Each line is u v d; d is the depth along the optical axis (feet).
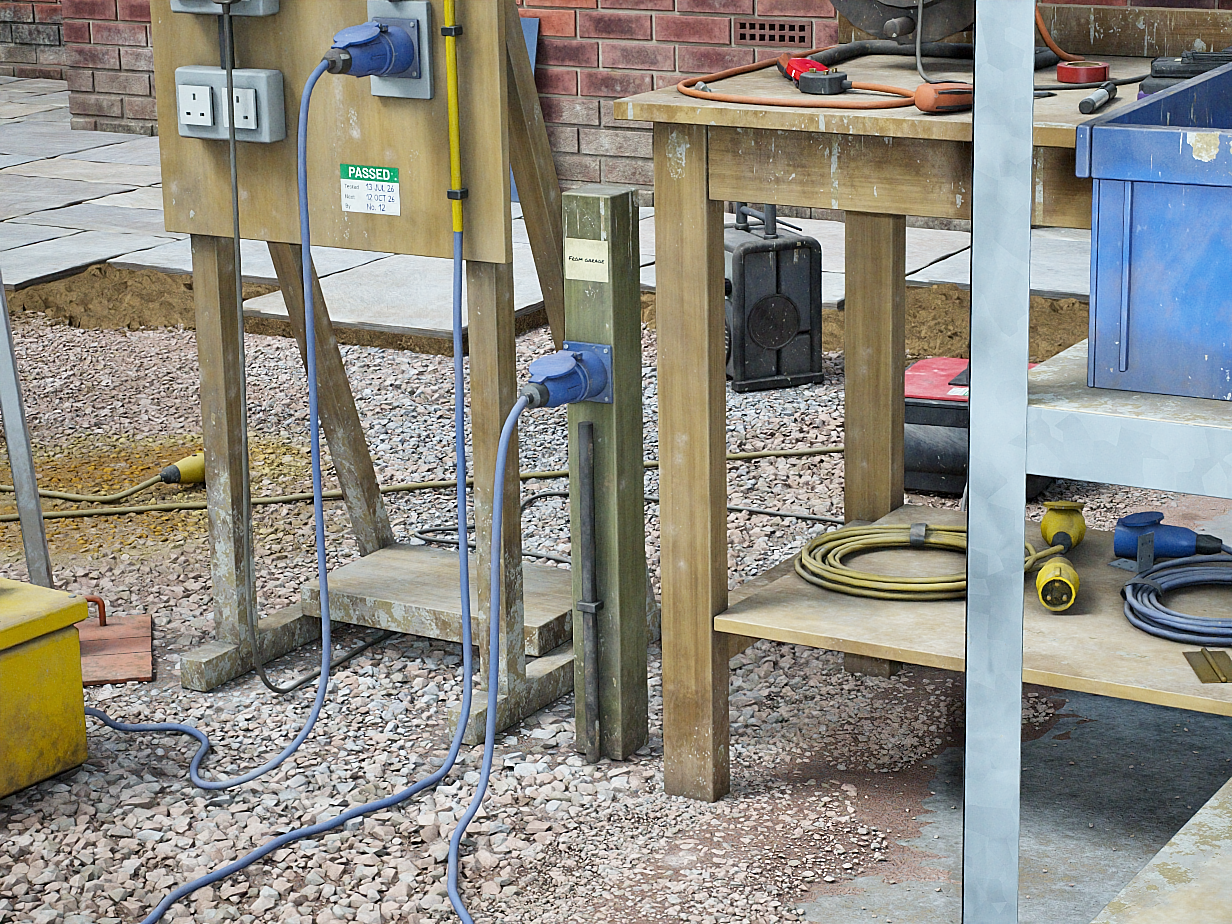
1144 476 4.907
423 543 14.442
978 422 5.041
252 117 11.416
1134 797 10.890
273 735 11.750
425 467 15.830
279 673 12.522
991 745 5.188
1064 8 11.259
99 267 21.085
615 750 11.353
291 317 12.689
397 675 12.419
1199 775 11.099
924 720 11.733
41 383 18.100
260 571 14.043
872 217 11.736
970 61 11.135
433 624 12.440
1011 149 4.881
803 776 11.132
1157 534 11.154
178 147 11.859
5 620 10.895
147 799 11.042
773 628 10.547
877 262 11.775
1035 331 18.479
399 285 20.102
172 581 13.924
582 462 11.013
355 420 13.028
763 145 10.076
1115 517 14.578
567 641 12.844
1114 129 4.934
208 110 11.525
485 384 11.402
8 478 15.845
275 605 13.519
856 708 11.876
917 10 10.735
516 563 11.659
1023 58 4.829
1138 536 10.768
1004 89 4.861
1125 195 4.963
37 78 32.385
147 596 13.699
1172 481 4.882
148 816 10.917
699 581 10.659
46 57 32.253
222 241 11.995
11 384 12.353
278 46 11.458
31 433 16.850
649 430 16.629
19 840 10.693
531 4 23.290
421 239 11.320
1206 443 4.833
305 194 10.669
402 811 10.927
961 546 11.348
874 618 10.614
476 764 11.364
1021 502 5.036
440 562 13.093
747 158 10.123
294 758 11.493
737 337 17.378
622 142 23.154
